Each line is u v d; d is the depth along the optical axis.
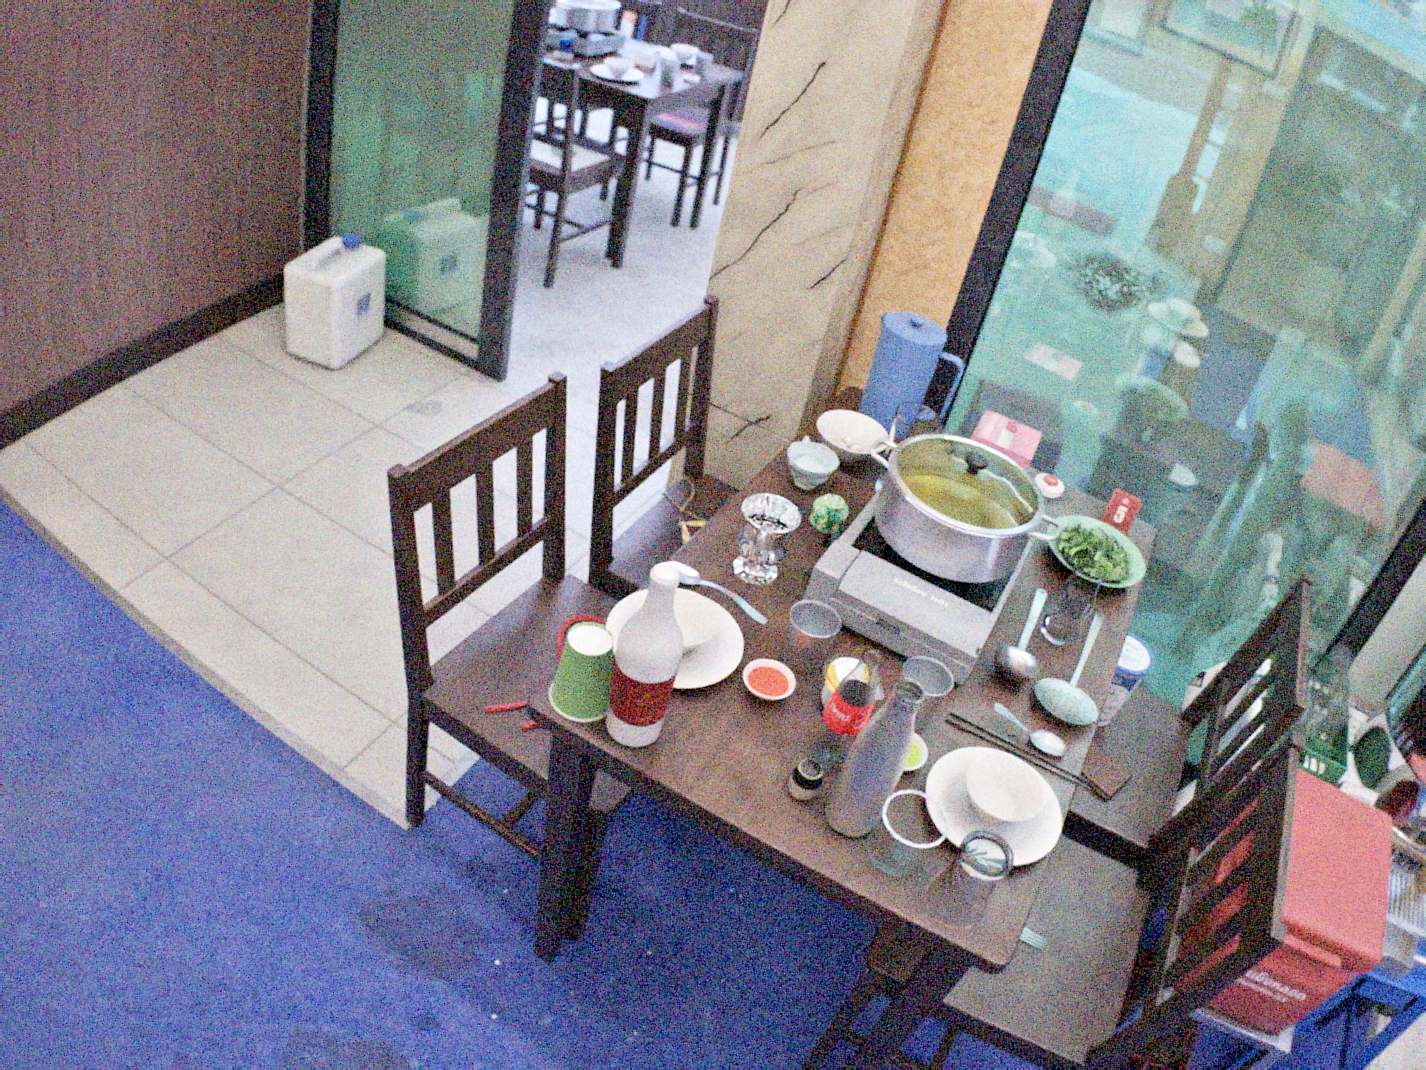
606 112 5.774
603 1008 1.798
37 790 1.824
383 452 2.939
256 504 2.659
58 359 2.676
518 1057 1.685
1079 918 1.616
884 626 1.556
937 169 2.004
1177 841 1.726
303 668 2.271
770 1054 1.784
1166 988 1.362
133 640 2.204
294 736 2.119
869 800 1.254
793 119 1.912
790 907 2.051
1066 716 1.540
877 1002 1.908
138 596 2.312
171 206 2.827
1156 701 2.075
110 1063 1.436
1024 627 1.708
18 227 2.319
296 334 3.158
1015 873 1.308
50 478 2.550
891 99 1.812
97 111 2.384
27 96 2.122
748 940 1.973
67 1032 1.447
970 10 1.807
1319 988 1.426
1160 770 1.919
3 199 2.222
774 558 1.630
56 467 2.590
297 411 3.011
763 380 2.240
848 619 1.597
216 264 3.121
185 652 2.218
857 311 2.249
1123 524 1.993
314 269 3.018
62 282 2.565
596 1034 1.753
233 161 2.970
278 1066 1.550
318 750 2.109
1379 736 1.786
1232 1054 1.780
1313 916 1.398
